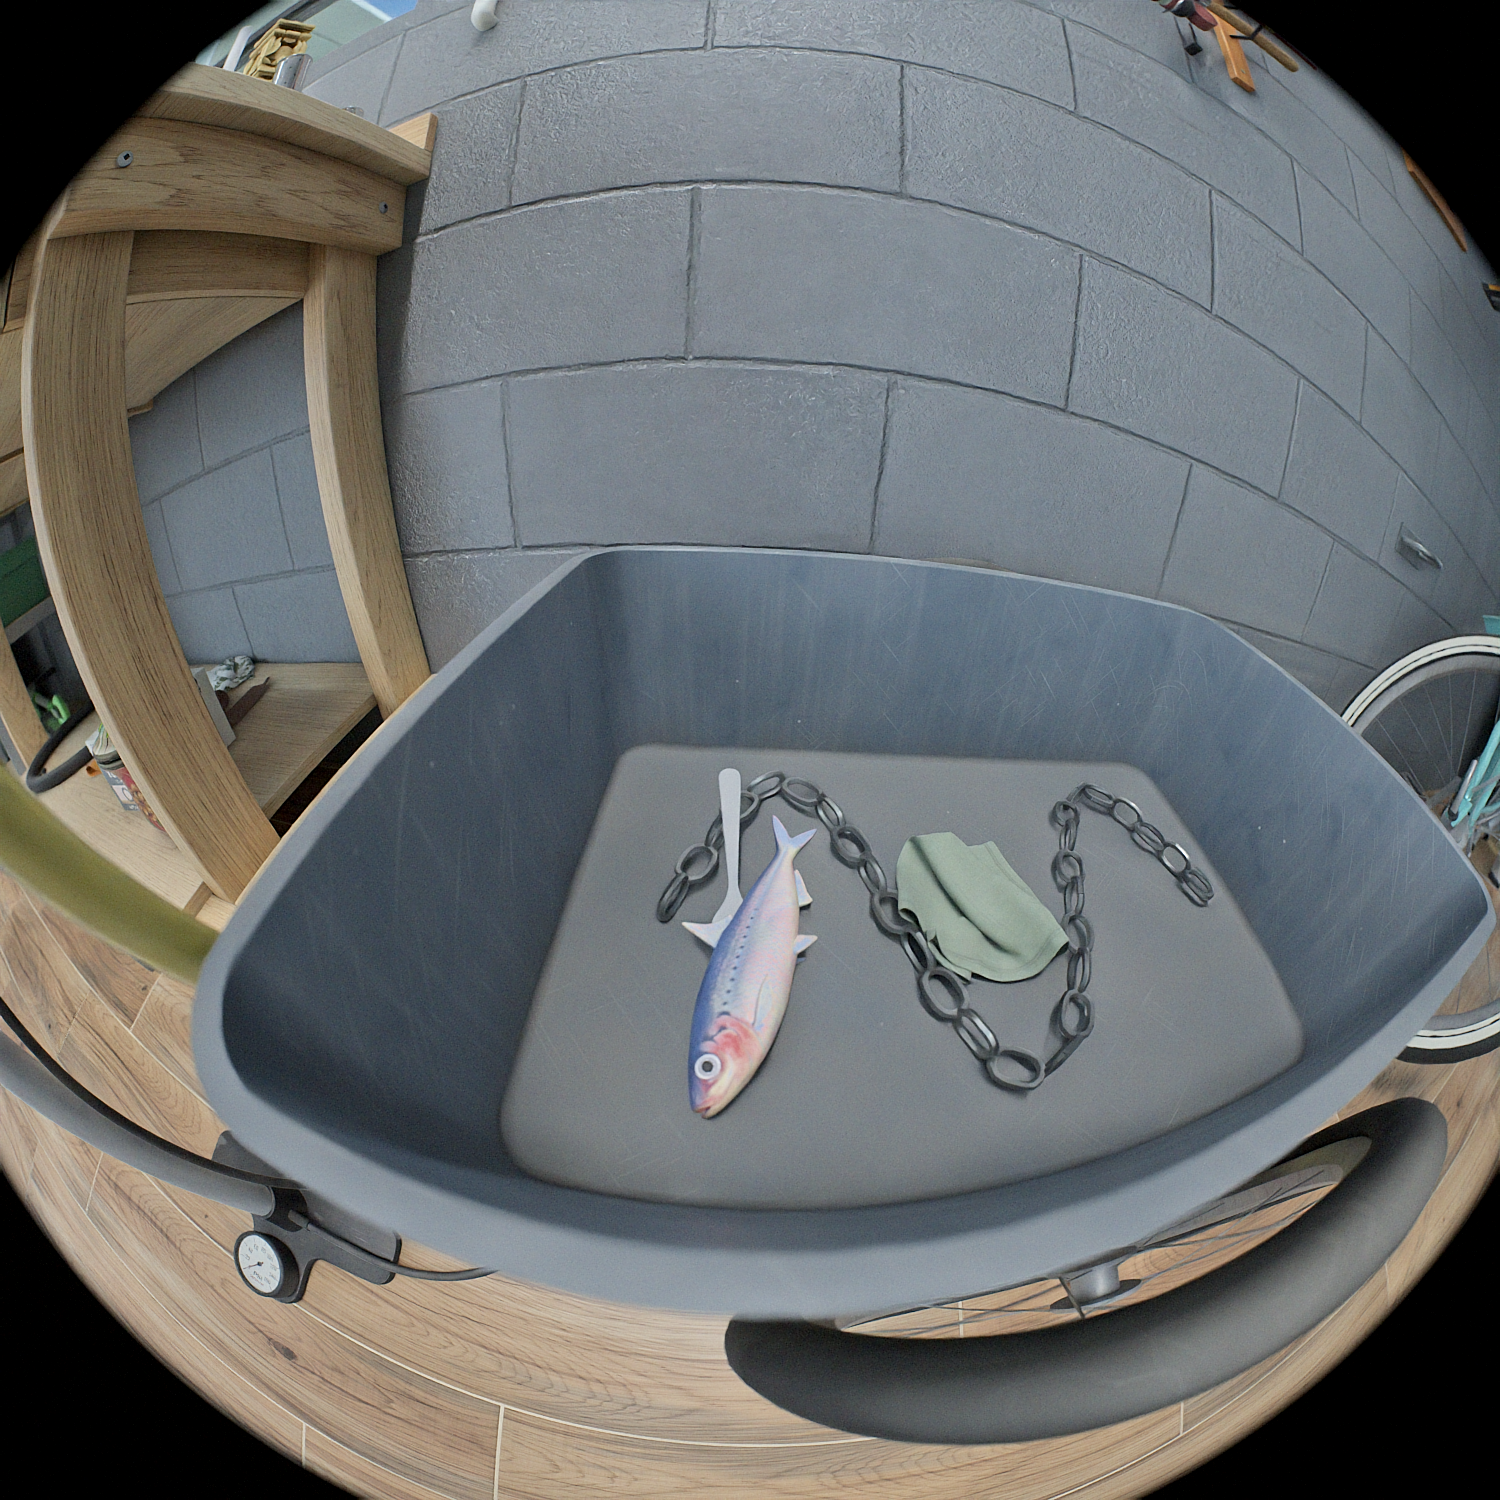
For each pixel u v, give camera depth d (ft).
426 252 1.031
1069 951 0.982
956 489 1.559
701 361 1.357
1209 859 1.160
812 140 0.863
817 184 0.971
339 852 0.437
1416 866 0.417
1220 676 1.194
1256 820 0.993
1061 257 1.008
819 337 1.297
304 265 0.758
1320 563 1.437
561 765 1.106
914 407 1.409
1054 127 0.664
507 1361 0.460
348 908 0.439
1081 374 1.254
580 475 1.581
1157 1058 0.711
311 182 0.468
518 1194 0.297
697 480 1.593
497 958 0.764
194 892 0.839
